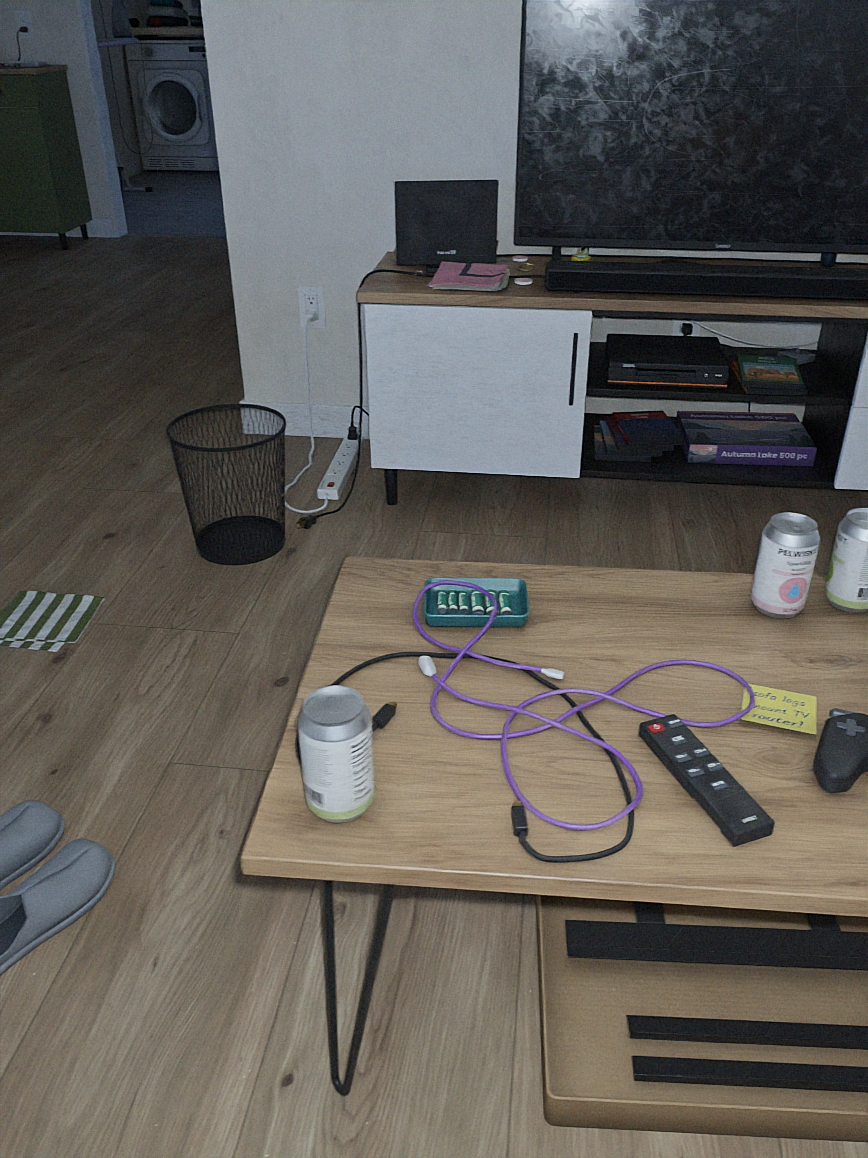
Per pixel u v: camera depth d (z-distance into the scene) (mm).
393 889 951
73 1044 1207
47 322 3851
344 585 1281
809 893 843
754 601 1219
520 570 1313
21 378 3293
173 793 1585
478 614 1201
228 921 1366
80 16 4662
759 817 895
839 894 841
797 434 2385
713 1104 1079
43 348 3570
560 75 2102
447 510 2447
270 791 951
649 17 2027
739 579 1291
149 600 2088
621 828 908
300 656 1911
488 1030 1222
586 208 2234
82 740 1698
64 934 1348
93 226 5161
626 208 2223
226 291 4243
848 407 2178
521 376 2207
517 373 2204
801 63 2036
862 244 2201
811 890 845
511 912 1378
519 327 2150
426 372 2230
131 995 1266
